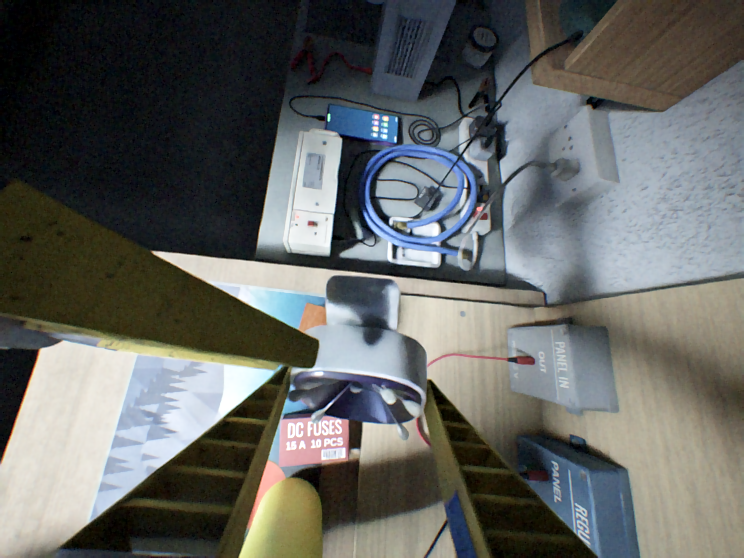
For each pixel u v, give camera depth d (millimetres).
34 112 1245
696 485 232
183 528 85
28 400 319
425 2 449
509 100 624
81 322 63
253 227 1272
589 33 254
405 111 624
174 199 1247
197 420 338
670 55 258
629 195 347
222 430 113
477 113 655
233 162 1332
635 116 350
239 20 1536
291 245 463
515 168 577
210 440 103
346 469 351
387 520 335
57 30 1356
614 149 372
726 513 213
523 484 106
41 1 1380
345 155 574
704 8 223
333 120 578
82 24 1384
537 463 340
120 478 313
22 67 1285
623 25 238
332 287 138
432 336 397
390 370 126
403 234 522
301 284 398
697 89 291
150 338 73
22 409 316
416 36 516
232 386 352
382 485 343
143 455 322
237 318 92
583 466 285
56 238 62
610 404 295
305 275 402
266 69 1486
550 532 97
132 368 340
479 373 394
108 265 68
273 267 398
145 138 1294
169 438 329
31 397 320
